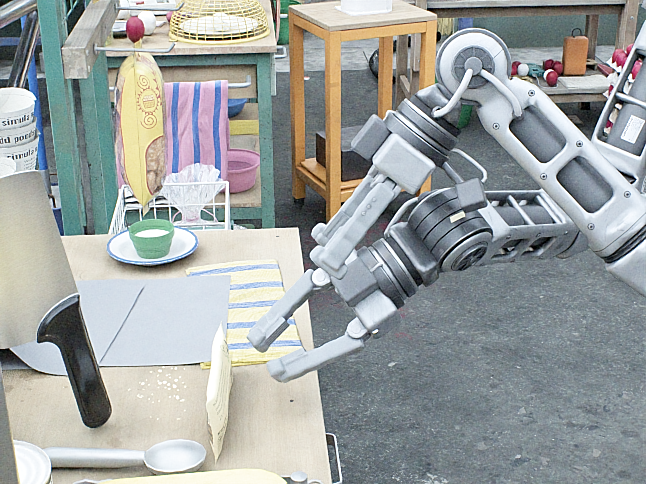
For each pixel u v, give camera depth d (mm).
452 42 922
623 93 1238
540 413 2356
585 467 2174
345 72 4992
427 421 2330
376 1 3122
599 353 2594
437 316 2774
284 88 4750
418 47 3831
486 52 913
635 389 2444
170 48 1508
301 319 1220
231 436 1008
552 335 2678
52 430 1019
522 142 940
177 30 2462
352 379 2491
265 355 1139
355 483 2130
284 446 992
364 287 982
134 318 1222
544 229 1100
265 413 1043
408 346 2631
